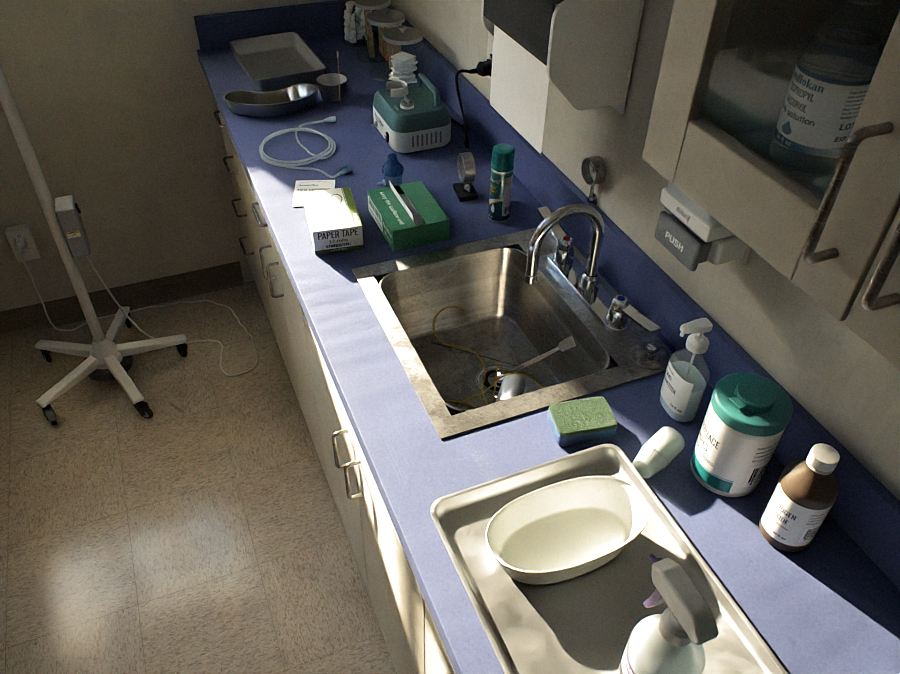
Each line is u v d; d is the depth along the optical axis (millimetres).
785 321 1109
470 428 1197
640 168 1352
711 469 1093
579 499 1077
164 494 2179
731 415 1020
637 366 1311
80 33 2177
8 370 2540
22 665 1804
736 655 932
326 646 1854
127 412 2411
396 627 1534
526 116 1386
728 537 1060
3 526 2089
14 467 2240
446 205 1691
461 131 1958
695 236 1120
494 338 1617
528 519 1060
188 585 1968
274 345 2659
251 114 1983
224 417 2404
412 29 2028
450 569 1014
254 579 1985
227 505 2155
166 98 2382
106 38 2211
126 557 2025
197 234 2718
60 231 2140
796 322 1089
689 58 672
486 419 1212
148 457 2278
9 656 1820
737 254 1127
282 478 2230
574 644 939
